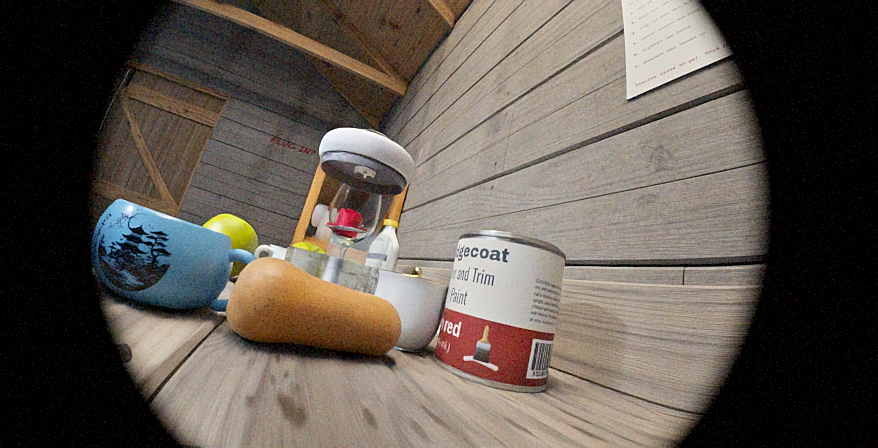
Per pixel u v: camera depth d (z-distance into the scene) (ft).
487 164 2.537
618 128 1.453
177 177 7.213
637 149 1.316
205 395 0.335
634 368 0.919
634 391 0.889
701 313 0.793
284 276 0.617
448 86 4.248
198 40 7.531
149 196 6.806
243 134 7.850
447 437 0.415
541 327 0.805
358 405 0.455
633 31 1.495
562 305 1.280
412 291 0.939
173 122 7.292
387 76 6.925
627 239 1.236
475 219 2.421
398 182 1.267
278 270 0.618
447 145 3.535
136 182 6.733
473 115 3.127
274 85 8.364
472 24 4.202
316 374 0.541
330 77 8.934
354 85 8.824
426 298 0.947
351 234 1.245
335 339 0.669
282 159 8.229
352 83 8.810
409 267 3.005
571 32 2.030
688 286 0.859
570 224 1.550
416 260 3.276
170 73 7.132
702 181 1.012
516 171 2.138
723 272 0.861
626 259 1.212
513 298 0.804
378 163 1.183
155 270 0.547
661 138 1.218
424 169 4.006
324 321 0.647
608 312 1.079
